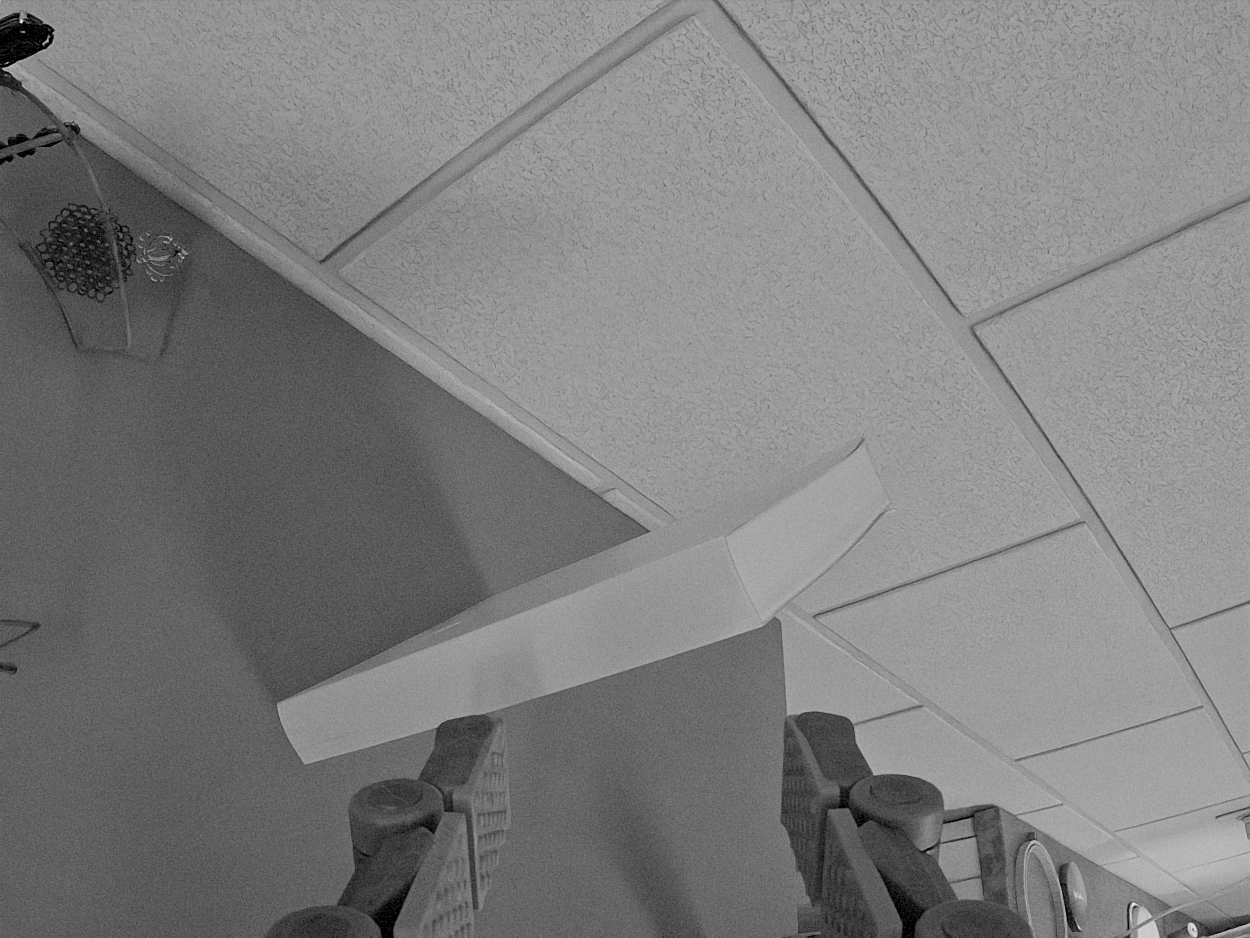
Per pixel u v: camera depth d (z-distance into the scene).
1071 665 0.729
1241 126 0.334
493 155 0.371
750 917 0.505
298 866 0.316
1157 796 1.035
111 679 0.290
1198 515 0.555
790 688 0.765
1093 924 1.176
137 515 0.319
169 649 0.310
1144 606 0.657
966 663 0.725
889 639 0.692
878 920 0.121
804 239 0.398
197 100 0.347
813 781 0.165
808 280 0.417
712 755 0.535
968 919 0.118
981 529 0.572
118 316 0.340
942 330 0.438
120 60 0.331
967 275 0.410
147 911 0.268
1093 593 0.634
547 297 0.430
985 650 0.706
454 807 0.162
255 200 0.388
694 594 0.240
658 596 0.246
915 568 0.610
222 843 0.298
